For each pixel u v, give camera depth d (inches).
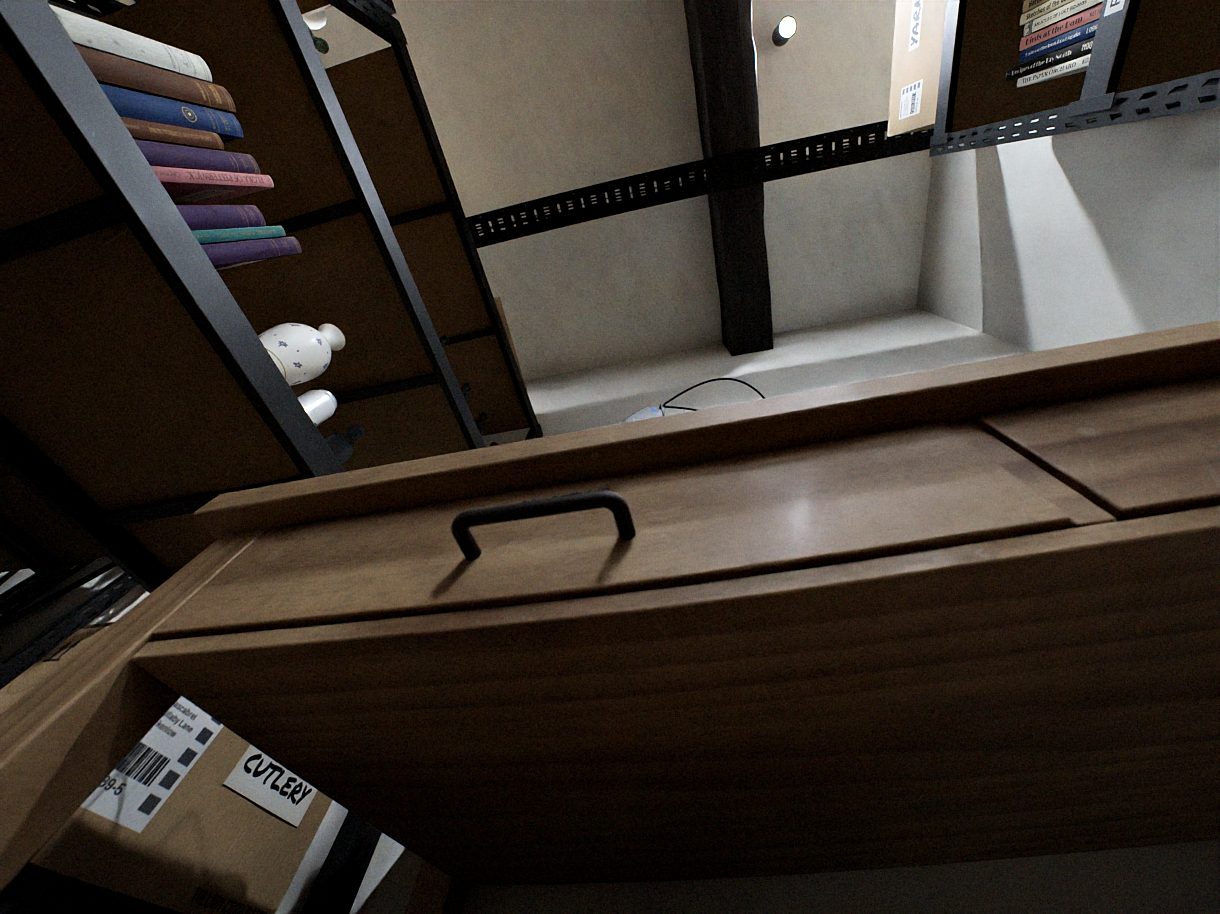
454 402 44.78
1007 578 8.50
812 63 73.54
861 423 12.87
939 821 16.05
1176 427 10.09
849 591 8.74
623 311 98.03
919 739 12.28
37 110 17.27
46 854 13.16
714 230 85.37
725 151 72.57
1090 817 15.98
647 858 18.79
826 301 95.78
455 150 81.66
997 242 68.98
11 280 21.15
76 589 62.57
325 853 26.23
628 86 76.03
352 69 46.28
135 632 11.55
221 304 21.40
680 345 102.00
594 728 12.03
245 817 19.34
